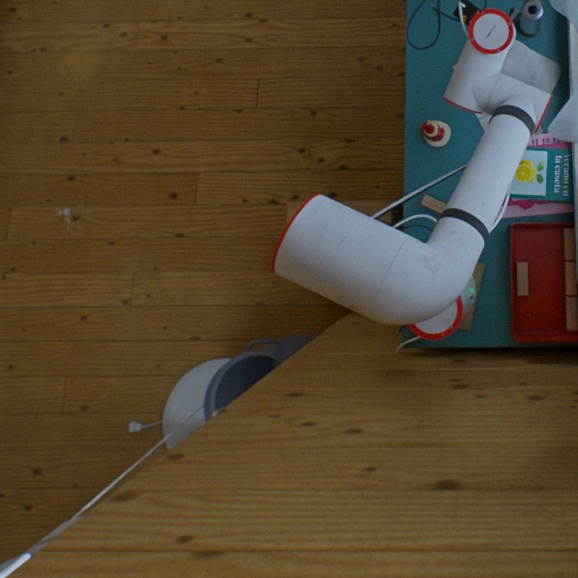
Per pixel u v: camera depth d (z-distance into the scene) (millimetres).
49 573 525
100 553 554
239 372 1600
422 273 640
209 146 1942
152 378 1813
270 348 1578
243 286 1858
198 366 1795
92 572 526
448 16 1333
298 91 1970
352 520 606
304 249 632
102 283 1868
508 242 1245
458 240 695
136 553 554
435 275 647
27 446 1784
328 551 559
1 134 1962
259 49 1999
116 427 1789
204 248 1882
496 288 1228
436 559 539
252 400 972
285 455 762
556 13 1335
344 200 1902
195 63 1995
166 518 614
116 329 1841
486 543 563
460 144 1284
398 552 550
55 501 1755
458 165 1276
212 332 1835
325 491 666
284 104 1963
